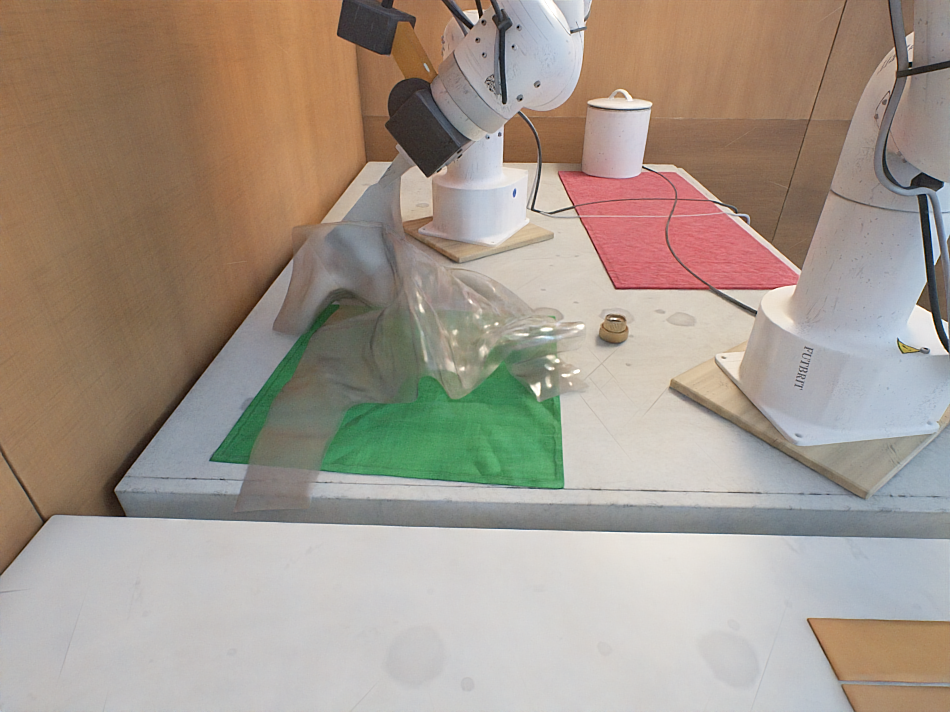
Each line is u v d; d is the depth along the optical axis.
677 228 0.860
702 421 0.468
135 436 0.446
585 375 0.526
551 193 1.031
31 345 0.341
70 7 0.366
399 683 0.267
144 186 0.451
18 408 0.332
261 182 0.687
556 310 0.637
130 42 0.429
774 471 0.417
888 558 0.328
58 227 0.360
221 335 0.591
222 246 0.589
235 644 0.282
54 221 0.357
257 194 0.676
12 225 0.325
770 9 1.095
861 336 0.410
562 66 0.476
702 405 0.486
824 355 0.410
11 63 0.321
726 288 0.683
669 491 0.401
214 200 0.569
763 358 0.455
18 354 0.331
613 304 0.650
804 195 1.290
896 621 0.292
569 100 1.197
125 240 0.429
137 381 0.447
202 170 0.543
